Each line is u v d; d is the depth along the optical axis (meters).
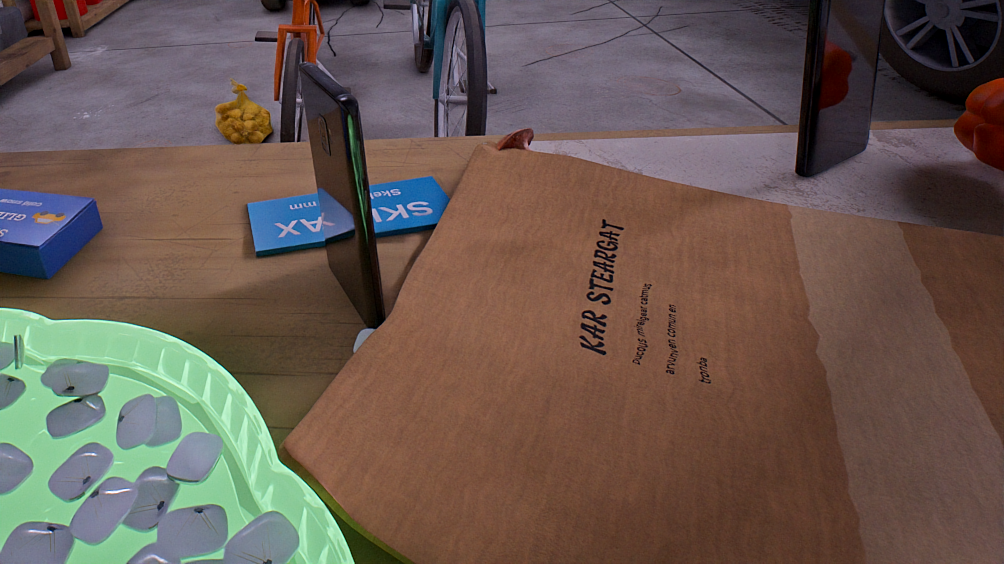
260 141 2.287
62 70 3.421
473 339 0.321
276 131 2.396
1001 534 0.217
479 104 1.456
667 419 0.271
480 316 0.337
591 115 2.237
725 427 0.265
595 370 0.299
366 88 2.705
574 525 0.235
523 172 0.451
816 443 0.254
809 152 0.425
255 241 0.427
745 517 0.231
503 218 0.416
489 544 0.230
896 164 0.436
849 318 0.312
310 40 2.116
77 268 0.427
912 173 0.425
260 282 0.393
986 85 0.414
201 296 0.386
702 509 0.235
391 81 2.750
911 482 0.236
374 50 3.169
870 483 0.238
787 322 0.313
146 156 0.577
